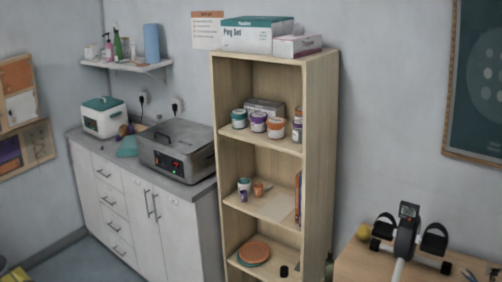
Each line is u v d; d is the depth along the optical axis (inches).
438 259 60.95
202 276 80.55
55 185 110.11
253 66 80.89
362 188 72.90
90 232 122.91
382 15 61.46
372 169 70.46
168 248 86.64
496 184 55.26
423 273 58.31
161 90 105.09
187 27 92.00
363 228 67.27
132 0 103.86
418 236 49.07
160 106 107.28
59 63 105.48
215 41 87.18
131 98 116.40
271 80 78.88
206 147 79.59
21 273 83.96
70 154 113.85
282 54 60.91
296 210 69.77
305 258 69.55
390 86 64.02
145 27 92.37
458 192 60.26
